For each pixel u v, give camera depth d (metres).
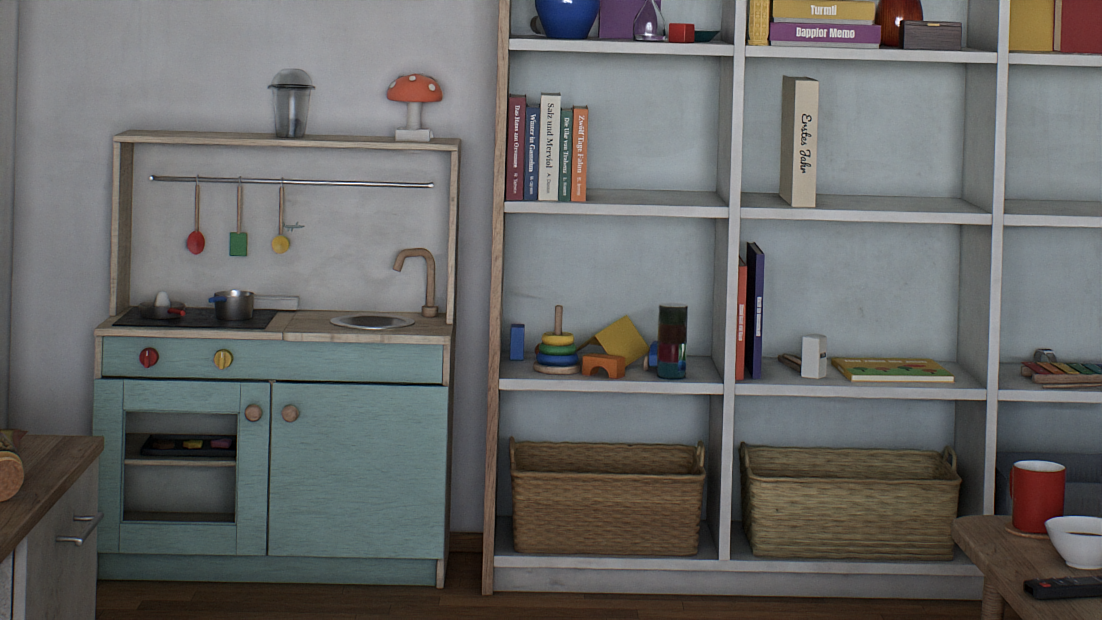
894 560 4.479
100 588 4.389
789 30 4.479
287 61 4.733
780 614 4.349
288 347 4.441
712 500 4.626
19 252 4.715
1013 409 4.792
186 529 4.423
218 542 4.426
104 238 4.722
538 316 4.749
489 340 4.418
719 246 4.637
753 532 4.491
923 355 4.783
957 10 4.777
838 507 4.469
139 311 4.612
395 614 4.272
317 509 4.433
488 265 4.755
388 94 4.652
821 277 4.772
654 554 4.458
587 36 4.551
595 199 4.510
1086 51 4.608
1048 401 4.468
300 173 4.723
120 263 4.595
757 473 4.732
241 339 4.437
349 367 4.447
